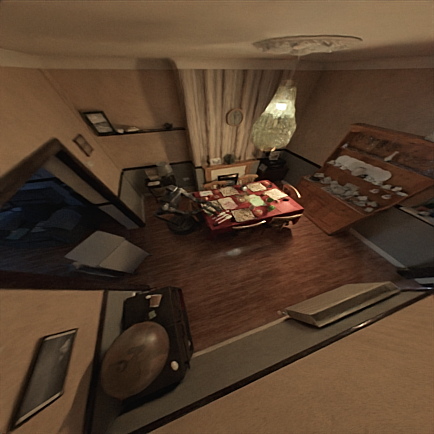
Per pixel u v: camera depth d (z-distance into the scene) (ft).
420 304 3.509
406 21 1.551
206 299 6.227
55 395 2.156
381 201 6.868
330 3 1.154
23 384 1.921
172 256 7.701
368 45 2.841
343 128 7.351
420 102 5.030
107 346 3.379
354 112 6.742
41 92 4.348
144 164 9.070
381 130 5.646
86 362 2.796
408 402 1.600
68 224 7.589
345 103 6.933
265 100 6.829
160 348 3.001
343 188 7.684
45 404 2.014
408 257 6.747
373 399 1.746
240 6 1.203
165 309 4.313
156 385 3.259
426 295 3.789
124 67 5.372
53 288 2.645
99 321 3.389
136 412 2.940
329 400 1.907
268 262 7.450
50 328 2.434
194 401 2.711
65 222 7.468
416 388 1.713
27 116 3.540
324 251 7.909
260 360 3.349
